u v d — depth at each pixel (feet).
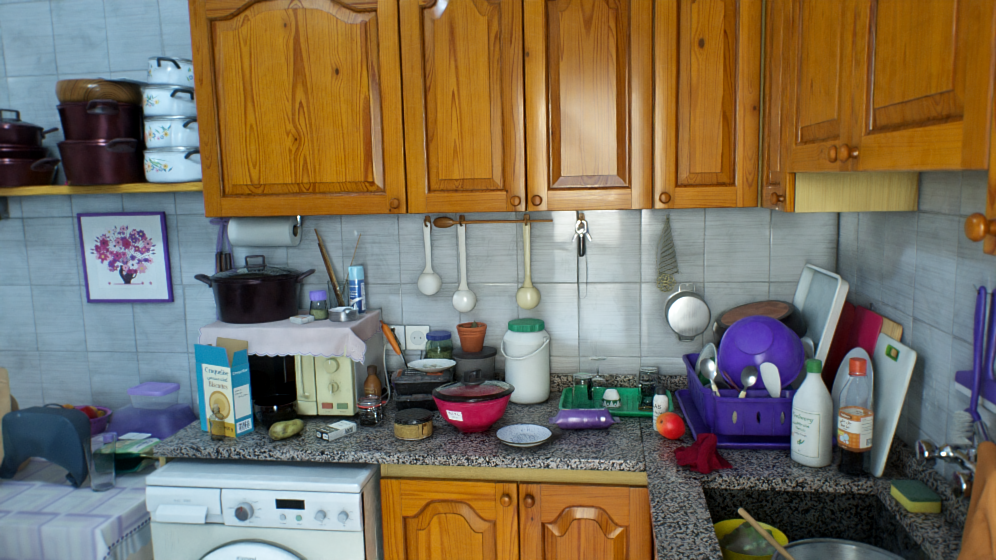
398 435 6.658
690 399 7.584
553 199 6.847
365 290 8.247
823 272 6.734
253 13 7.027
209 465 6.583
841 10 4.332
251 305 7.359
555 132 6.785
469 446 6.439
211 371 6.861
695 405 7.384
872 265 6.483
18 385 9.056
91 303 8.755
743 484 5.654
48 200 8.646
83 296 8.757
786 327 6.438
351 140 7.045
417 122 6.925
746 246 7.595
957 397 4.914
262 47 7.040
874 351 6.081
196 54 7.138
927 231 5.362
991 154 2.611
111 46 8.267
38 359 8.967
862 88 3.928
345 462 6.394
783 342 6.302
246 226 7.942
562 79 6.687
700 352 7.814
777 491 5.624
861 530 5.575
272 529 6.266
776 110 5.952
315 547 6.233
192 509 6.279
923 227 5.430
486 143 6.866
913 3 3.280
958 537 4.644
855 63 4.036
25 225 8.734
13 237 8.779
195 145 7.595
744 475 5.675
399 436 6.650
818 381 5.767
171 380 8.749
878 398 5.808
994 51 2.602
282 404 7.241
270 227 7.900
